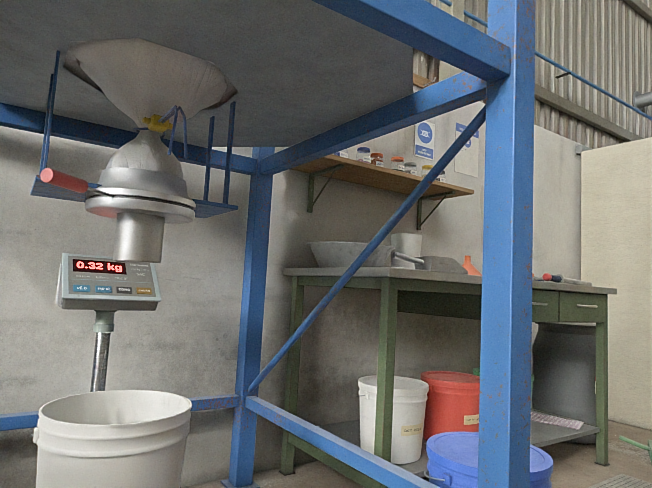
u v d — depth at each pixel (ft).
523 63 3.090
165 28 2.934
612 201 10.604
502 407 2.865
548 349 8.723
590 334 8.566
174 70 3.354
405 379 6.073
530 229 3.040
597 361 7.533
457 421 5.970
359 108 4.217
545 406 8.658
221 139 5.306
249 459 5.835
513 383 2.857
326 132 4.889
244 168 6.030
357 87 3.742
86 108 4.500
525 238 3.004
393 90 3.803
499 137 3.080
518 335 2.910
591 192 11.009
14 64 3.582
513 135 3.000
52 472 2.931
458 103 3.546
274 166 5.795
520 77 3.062
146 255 3.419
